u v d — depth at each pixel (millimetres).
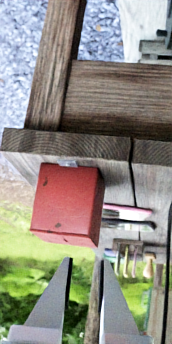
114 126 632
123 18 1292
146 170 604
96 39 1817
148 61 1360
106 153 591
